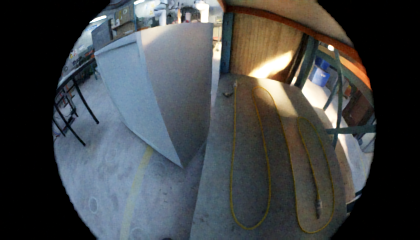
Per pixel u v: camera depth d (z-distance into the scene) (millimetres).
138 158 770
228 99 393
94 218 352
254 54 511
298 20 232
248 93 425
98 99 1329
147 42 215
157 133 596
